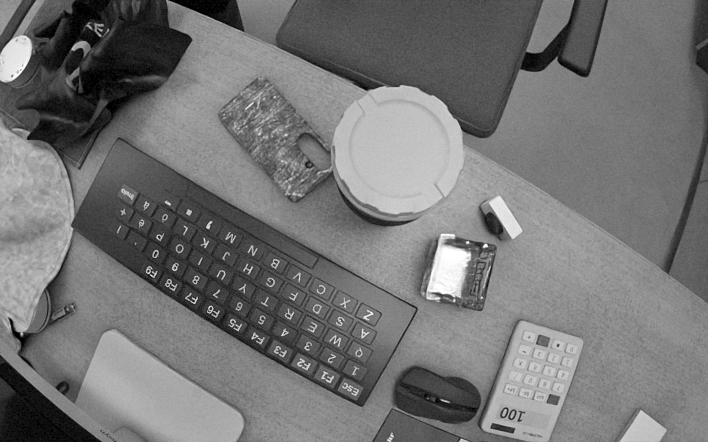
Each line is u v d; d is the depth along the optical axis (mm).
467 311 568
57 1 606
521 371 546
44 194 562
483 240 576
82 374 562
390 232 577
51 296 571
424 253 575
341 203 580
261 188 582
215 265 556
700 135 1341
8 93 593
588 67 668
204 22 602
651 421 542
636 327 564
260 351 548
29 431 338
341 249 575
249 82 594
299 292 555
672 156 1335
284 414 558
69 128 582
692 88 1356
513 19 886
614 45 1367
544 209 578
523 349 548
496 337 565
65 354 564
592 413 555
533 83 1354
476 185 581
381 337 554
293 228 578
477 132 884
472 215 578
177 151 587
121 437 508
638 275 570
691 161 1333
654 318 565
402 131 325
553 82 1354
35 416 366
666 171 1330
